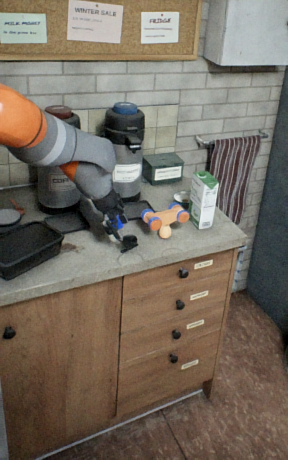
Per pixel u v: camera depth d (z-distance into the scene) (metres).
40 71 1.704
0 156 1.746
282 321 2.546
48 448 1.783
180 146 2.165
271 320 2.628
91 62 1.788
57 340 1.508
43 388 1.561
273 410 2.107
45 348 1.496
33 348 1.471
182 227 1.715
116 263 1.477
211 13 1.935
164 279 1.646
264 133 2.342
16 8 1.567
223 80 2.139
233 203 2.391
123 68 1.865
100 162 1.277
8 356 1.434
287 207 2.401
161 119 2.042
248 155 2.290
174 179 2.023
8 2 1.547
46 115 1.102
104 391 1.720
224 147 2.193
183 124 2.124
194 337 1.866
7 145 1.004
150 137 2.051
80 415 1.706
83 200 1.797
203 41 2.003
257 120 2.345
